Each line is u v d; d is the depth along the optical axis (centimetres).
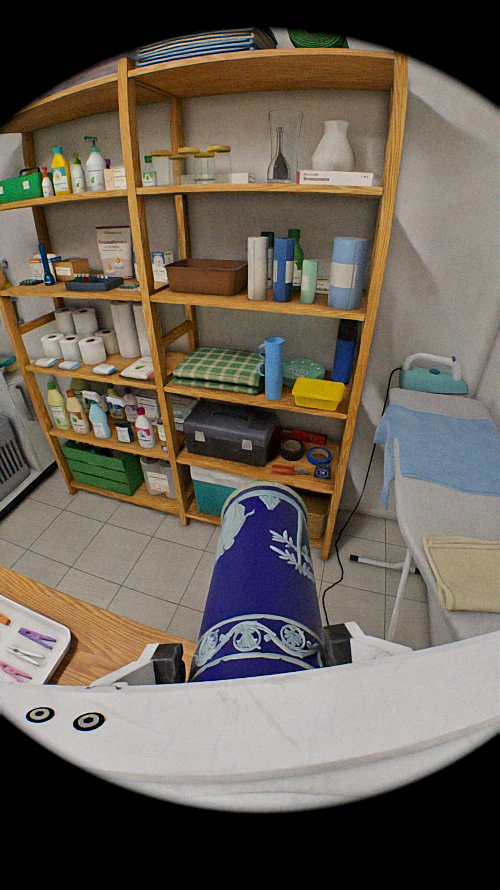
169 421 145.9
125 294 118.8
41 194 112.4
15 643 50.8
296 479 147.1
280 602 15.2
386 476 104.7
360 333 134.5
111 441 167.9
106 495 190.1
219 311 150.6
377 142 102.3
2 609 55.6
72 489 198.4
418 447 98.4
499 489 83.8
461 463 92.8
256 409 173.8
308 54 68.5
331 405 121.0
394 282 125.1
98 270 155.2
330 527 153.7
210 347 154.9
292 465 154.7
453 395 129.0
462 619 56.6
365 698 7.7
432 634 133.2
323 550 163.8
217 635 13.9
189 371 134.5
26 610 54.3
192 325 152.7
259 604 14.9
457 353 132.3
